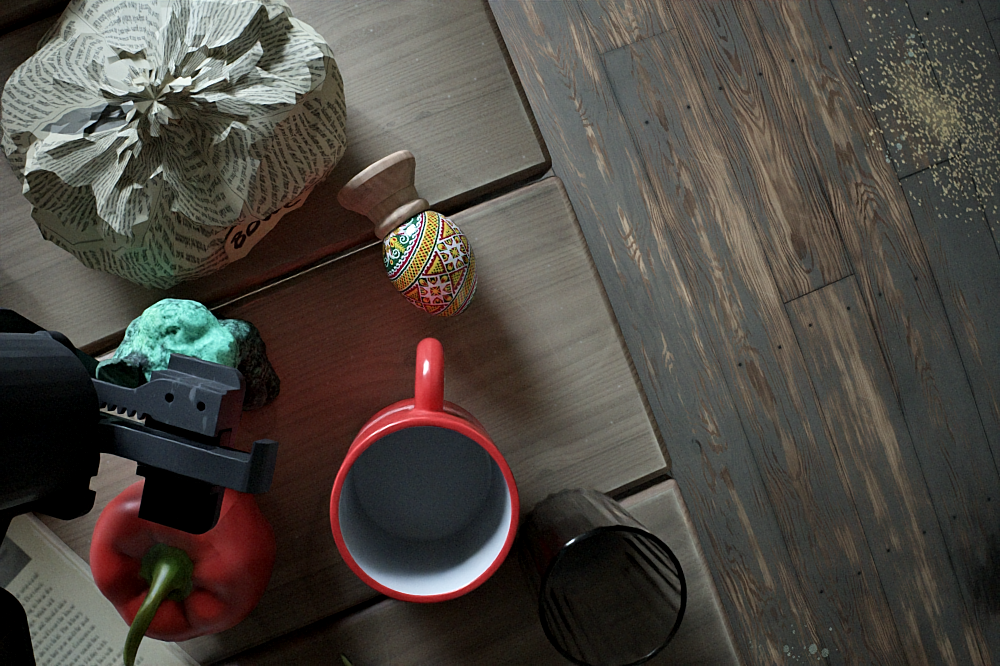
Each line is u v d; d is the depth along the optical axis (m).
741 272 1.288
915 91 1.316
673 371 1.279
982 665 1.359
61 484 0.260
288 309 0.430
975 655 1.357
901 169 1.316
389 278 0.408
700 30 1.271
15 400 0.226
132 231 0.357
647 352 1.273
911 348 1.326
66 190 0.357
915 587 1.339
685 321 1.279
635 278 1.268
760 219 1.289
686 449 1.285
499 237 0.442
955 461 1.341
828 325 1.307
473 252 0.412
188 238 0.370
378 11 0.431
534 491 0.447
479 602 0.445
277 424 0.431
